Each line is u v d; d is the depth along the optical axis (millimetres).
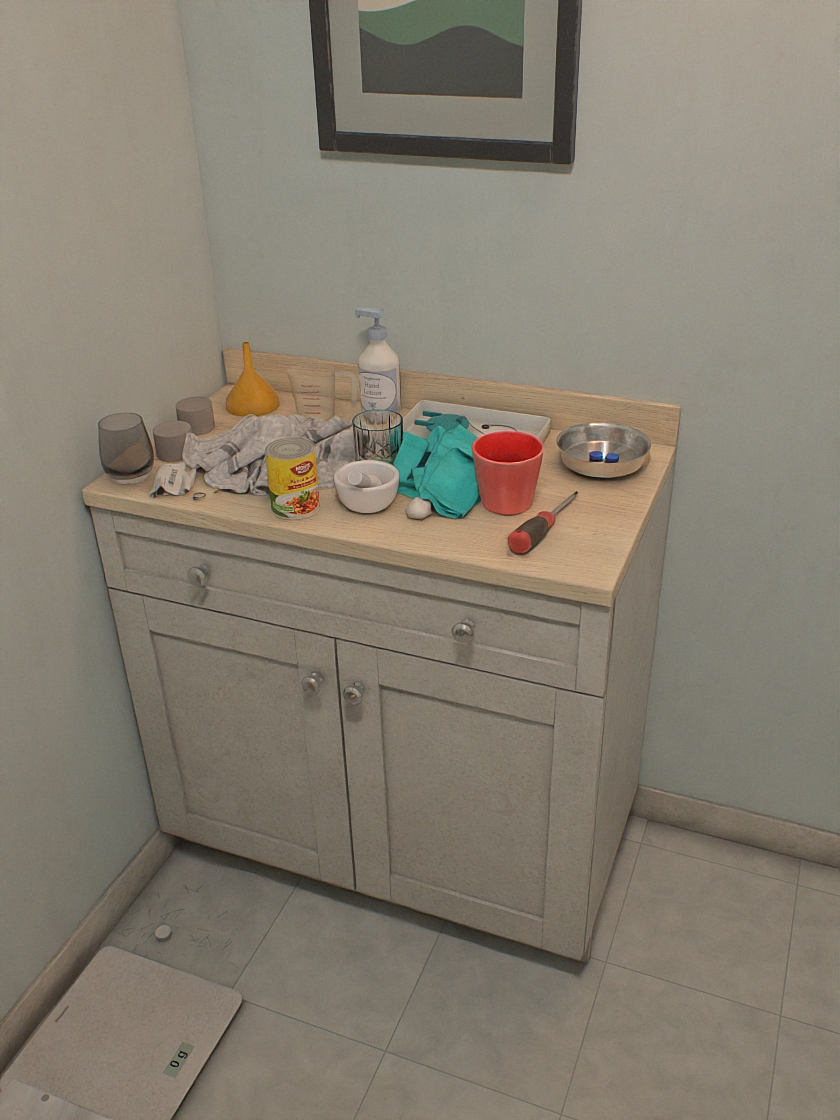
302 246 1860
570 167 1620
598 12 1498
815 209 1521
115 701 1912
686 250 1618
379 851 1893
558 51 1518
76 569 1740
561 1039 1805
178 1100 1706
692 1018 1832
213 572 1705
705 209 1577
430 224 1751
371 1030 1828
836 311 1581
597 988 1886
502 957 1946
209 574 1711
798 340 1623
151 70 1690
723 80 1482
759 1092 1716
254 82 1740
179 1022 1824
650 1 1467
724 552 1853
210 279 1953
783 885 2069
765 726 2006
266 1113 1708
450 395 1881
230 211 1878
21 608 1632
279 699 1800
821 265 1556
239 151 1813
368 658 1662
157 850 2123
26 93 1453
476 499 1618
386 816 1839
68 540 1708
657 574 1852
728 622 1921
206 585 1726
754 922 1997
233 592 1707
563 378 1801
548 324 1762
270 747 1873
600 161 1599
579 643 1493
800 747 2000
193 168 1842
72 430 1668
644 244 1637
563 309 1739
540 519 1523
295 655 1720
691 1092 1719
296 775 1885
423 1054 1788
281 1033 1828
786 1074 1741
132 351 1775
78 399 1669
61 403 1633
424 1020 1842
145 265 1766
